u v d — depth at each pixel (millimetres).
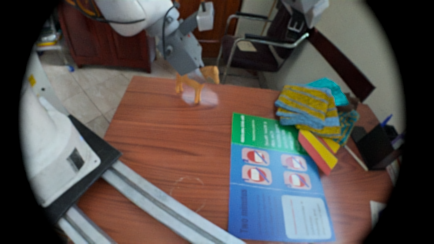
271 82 1705
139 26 284
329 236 305
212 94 545
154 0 281
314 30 1048
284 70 1463
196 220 270
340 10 833
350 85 766
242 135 449
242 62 1292
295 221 321
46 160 211
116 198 306
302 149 449
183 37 348
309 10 195
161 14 298
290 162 418
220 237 258
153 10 288
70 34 1362
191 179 355
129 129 412
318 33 1009
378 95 628
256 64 1307
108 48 1498
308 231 309
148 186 293
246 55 1327
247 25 1809
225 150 414
